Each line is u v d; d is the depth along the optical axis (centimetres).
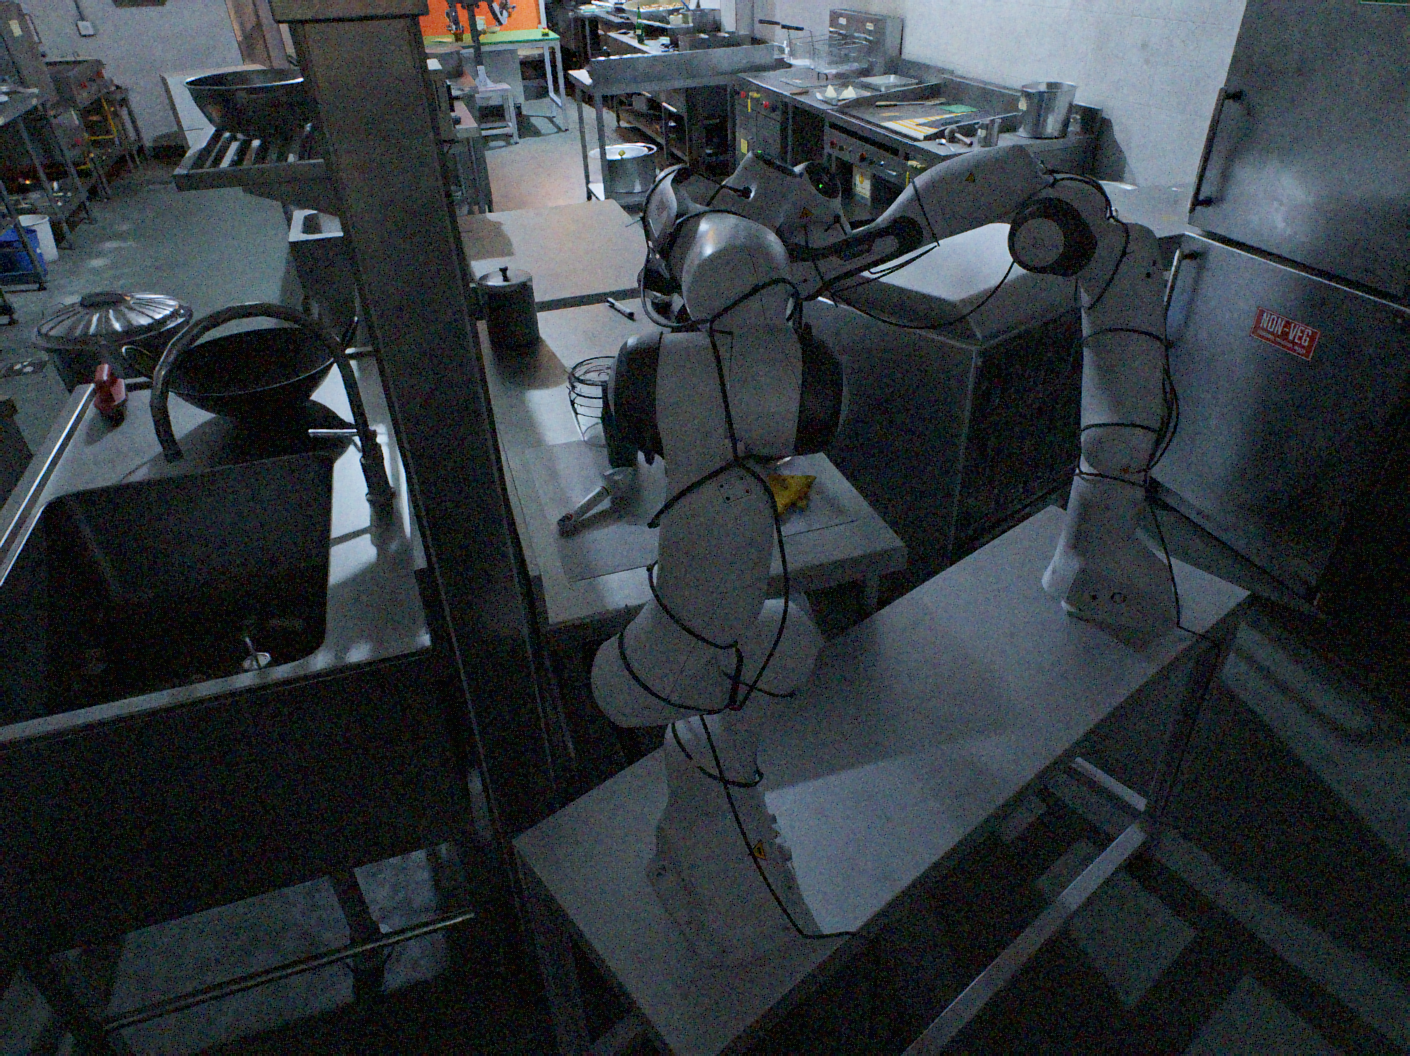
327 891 202.8
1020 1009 175.6
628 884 117.9
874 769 131.9
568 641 142.1
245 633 179.6
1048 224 128.2
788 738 137.4
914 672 148.2
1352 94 219.2
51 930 142.1
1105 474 141.1
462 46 674.6
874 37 542.7
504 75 956.3
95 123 800.1
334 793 144.8
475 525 124.0
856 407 252.4
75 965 191.7
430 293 106.5
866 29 555.3
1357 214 223.1
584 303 263.2
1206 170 261.1
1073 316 240.5
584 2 1021.5
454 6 808.9
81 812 132.7
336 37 91.3
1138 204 310.4
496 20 824.9
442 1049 173.7
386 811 150.0
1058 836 206.9
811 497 167.3
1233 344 263.4
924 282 227.0
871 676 147.8
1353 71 218.1
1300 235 237.8
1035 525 181.5
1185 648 150.8
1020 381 236.3
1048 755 133.0
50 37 796.2
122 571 190.1
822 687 146.1
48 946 143.5
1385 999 175.8
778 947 109.8
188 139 762.1
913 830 123.1
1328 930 187.1
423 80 95.4
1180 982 179.1
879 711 141.3
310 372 213.6
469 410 115.3
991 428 236.5
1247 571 284.0
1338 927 187.6
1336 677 245.2
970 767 131.6
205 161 178.5
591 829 125.2
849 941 111.5
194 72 761.0
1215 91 346.8
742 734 103.3
